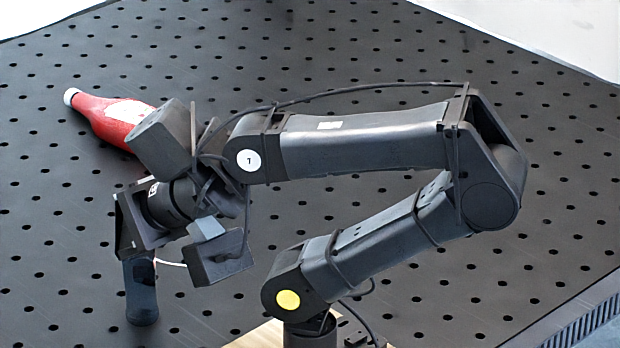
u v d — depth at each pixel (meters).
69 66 2.362
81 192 2.035
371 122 1.503
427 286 1.847
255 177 1.551
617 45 2.288
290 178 1.533
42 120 2.209
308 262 1.584
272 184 2.055
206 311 1.803
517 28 2.434
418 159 1.486
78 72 2.344
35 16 2.470
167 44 2.431
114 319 1.785
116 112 2.134
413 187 2.050
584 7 2.313
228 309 1.804
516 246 1.924
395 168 1.508
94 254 1.905
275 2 2.575
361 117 1.518
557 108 2.248
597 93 2.290
